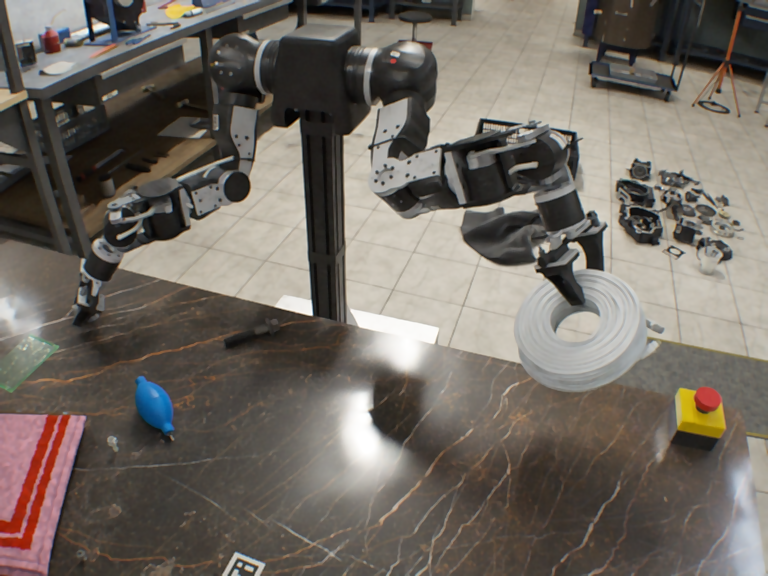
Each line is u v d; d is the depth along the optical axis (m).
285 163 3.318
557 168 0.705
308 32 0.895
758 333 2.208
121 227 0.884
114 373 0.861
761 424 1.804
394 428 0.802
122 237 0.882
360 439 0.785
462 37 6.066
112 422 0.783
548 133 0.706
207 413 0.809
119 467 0.722
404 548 0.654
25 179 2.675
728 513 0.682
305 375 0.879
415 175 0.766
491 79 4.805
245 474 0.729
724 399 1.902
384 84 0.875
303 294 2.335
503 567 0.635
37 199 2.502
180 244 2.606
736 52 5.970
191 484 0.711
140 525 0.655
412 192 0.803
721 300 2.386
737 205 3.141
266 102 3.541
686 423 0.750
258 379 0.868
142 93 3.722
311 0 3.782
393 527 0.677
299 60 0.887
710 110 4.565
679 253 2.683
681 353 2.098
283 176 3.181
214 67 0.941
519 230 2.669
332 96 0.909
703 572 0.616
